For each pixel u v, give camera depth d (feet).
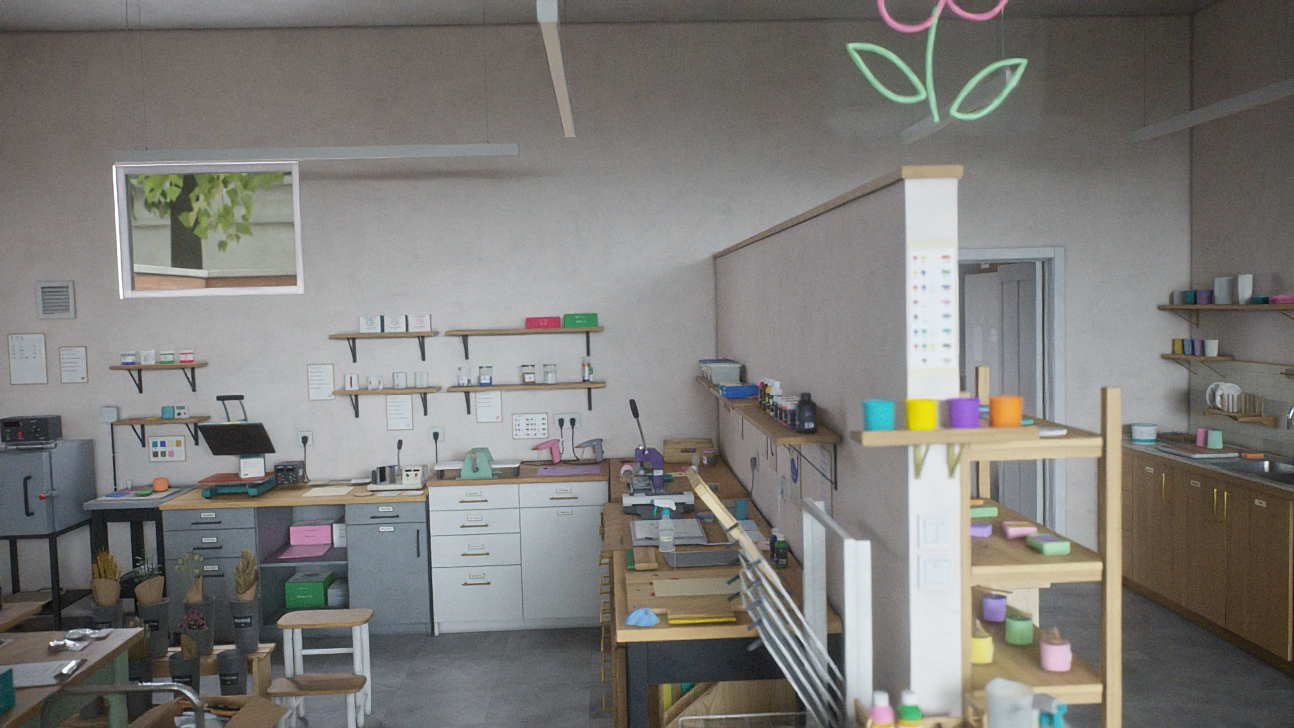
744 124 21.468
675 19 21.130
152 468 21.360
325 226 21.223
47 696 9.558
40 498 18.698
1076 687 8.415
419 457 21.583
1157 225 21.966
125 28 20.718
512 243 21.406
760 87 21.437
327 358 21.382
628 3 19.922
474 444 21.616
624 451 21.760
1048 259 22.111
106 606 15.248
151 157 18.165
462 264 21.388
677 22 21.287
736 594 10.008
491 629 19.774
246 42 20.942
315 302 21.304
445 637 19.467
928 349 8.109
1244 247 20.190
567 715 15.595
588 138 21.347
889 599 8.849
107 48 20.833
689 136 21.434
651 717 13.744
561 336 21.562
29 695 9.566
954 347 8.117
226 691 14.802
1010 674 8.701
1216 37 20.900
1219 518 17.823
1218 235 21.028
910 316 8.092
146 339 21.202
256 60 20.971
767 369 15.123
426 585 19.461
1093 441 8.301
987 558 8.579
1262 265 19.656
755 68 21.410
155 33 20.856
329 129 21.113
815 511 9.545
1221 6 20.703
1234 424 20.628
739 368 18.266
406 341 21.431
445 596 19.489
